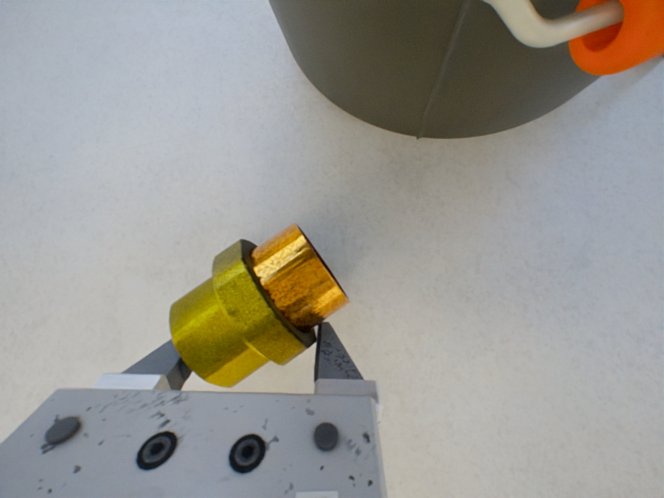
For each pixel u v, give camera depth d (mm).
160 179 177
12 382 163
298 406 74
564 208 152
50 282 172
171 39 196
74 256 173
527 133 161
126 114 188
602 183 153
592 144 157
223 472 60
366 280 155
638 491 128
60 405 72
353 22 99
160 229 171
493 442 136
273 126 177
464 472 135
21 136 193
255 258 114
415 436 140
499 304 147
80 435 65
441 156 164
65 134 190
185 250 167
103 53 199
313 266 106
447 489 134
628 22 59
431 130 151
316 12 105
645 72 162
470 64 100
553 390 138
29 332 167
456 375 143
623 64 64
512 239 152
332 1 95
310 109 177
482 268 151
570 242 149
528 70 102
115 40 200
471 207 157
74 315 167
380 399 94
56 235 177
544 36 62
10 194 185
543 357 141
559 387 138
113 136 186
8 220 182
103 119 189
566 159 157
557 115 162
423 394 143
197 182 175
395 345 148
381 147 168
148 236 171
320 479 59
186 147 180
